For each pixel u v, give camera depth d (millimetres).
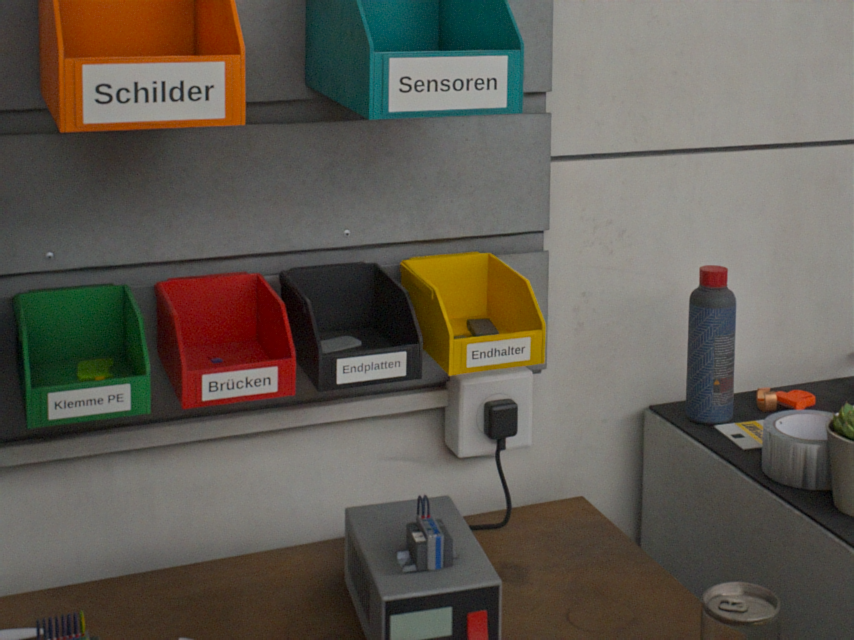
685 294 1707
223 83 1164
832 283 1803
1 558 1392
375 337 1460
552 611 1353
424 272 1510
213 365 1360
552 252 1621
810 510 1362
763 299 1759
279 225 1441
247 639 1288
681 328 1710
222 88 1164
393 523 1347
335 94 1327
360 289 1480
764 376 1773
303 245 1454
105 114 1126
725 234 1723
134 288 1384
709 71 1686
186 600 1360
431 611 1212
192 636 1291
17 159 1323
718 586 1077
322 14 1363
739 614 1042
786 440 1419
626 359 1681
